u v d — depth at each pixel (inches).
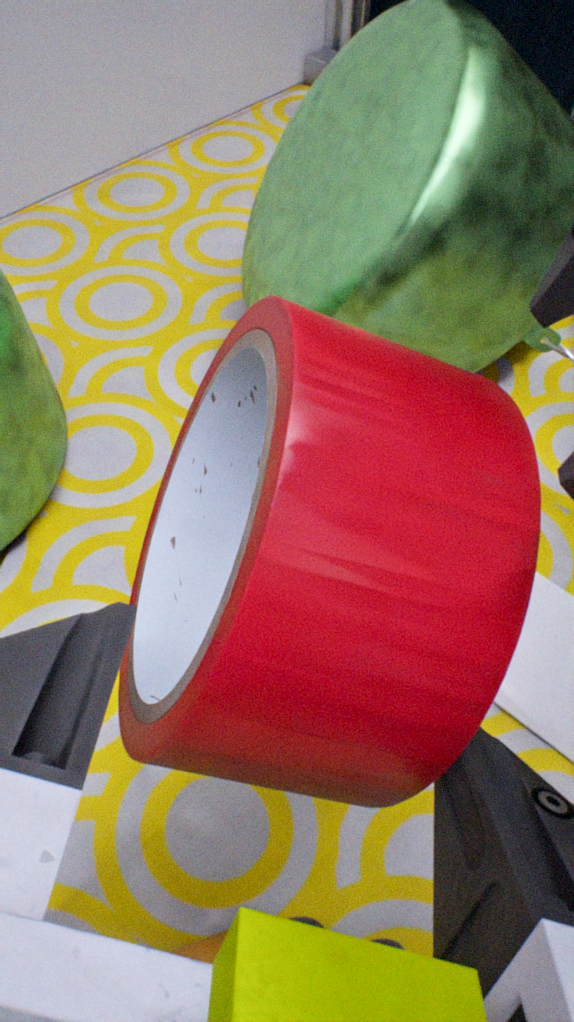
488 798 5.87
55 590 17.19
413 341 17.35
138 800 14.44
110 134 27.31
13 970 3.46
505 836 5.51
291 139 19.76
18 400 16.17
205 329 22.73
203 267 24.58
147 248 25.15
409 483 5.56
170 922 13.21
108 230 25.73
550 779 14.83
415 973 3.62
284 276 18.10
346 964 3.55
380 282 15.92
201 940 12.37
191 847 13.95
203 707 5.46
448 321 16.98
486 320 17.26
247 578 5.19
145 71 26.98
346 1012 3.35
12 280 23.98
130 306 23.31
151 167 28.22
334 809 14.41
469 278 16.29
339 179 17.19
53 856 4.03
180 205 26.73
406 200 15.36
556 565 17.86
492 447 6.00
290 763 5.95
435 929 5.94
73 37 24.48
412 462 5.62
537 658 16.08
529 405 21.06
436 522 5.57
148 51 26.65
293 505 5.22
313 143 18.68
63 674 5.75
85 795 14.48
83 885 13.54
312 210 17.81
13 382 15.95
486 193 15.45
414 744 5.87
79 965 3.57
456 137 15.02
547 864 5.61
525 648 16.21
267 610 5.22
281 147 20.17
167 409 20.69
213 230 25.84
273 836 14.10
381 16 18.20
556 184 16.52
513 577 5.72
